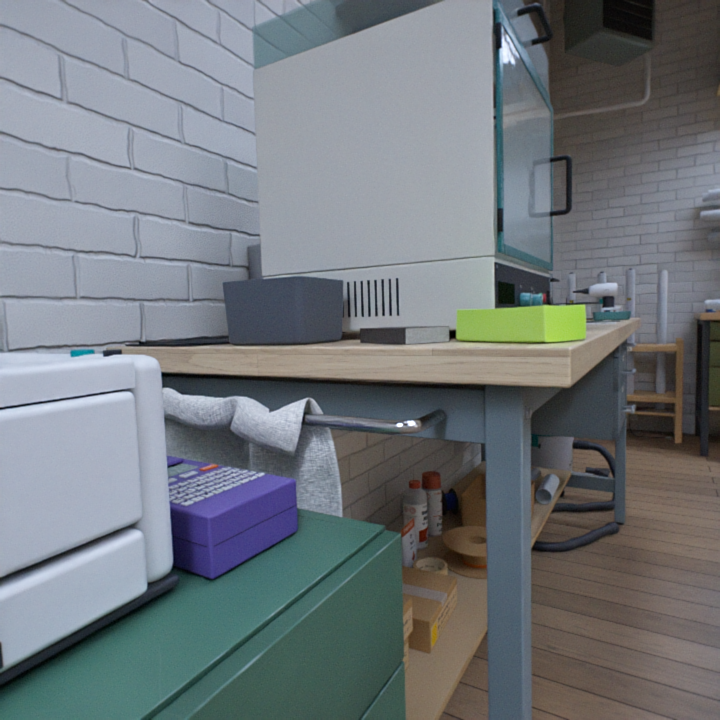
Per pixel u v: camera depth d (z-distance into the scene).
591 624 1.530
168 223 0.952
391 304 0.757
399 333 0.607
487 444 0.547
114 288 0.860
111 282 0.855
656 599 1.651
